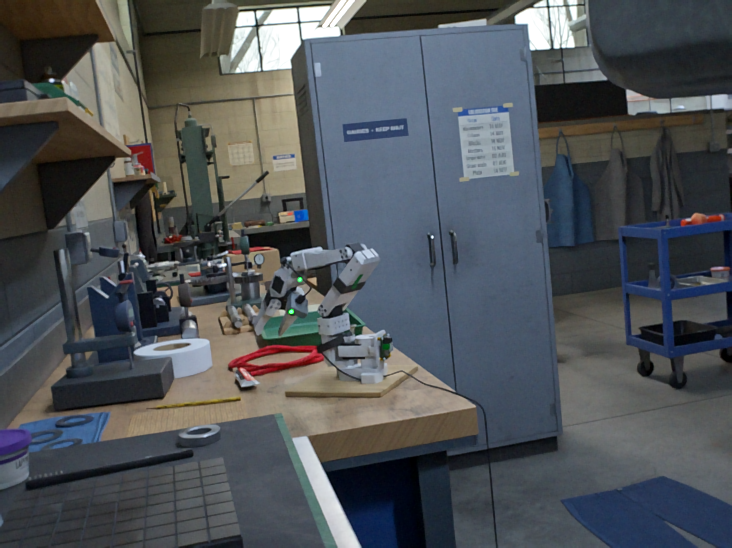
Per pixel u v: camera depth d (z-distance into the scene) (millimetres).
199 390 1497
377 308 3230
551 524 2790
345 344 1406
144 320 2148
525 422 3423
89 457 963
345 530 753
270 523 713
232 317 2152
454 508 3023
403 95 3159
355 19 9944
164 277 4258
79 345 1487
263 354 1743
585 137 7481
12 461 878
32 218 1989
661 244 4034
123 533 639
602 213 7578
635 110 10965
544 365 3413
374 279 3215
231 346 1908
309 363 1612
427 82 3174
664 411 3864
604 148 7534
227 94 9794
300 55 3195
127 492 732
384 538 1316
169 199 8074
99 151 1974
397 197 3198
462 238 3274
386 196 3189
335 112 3110
